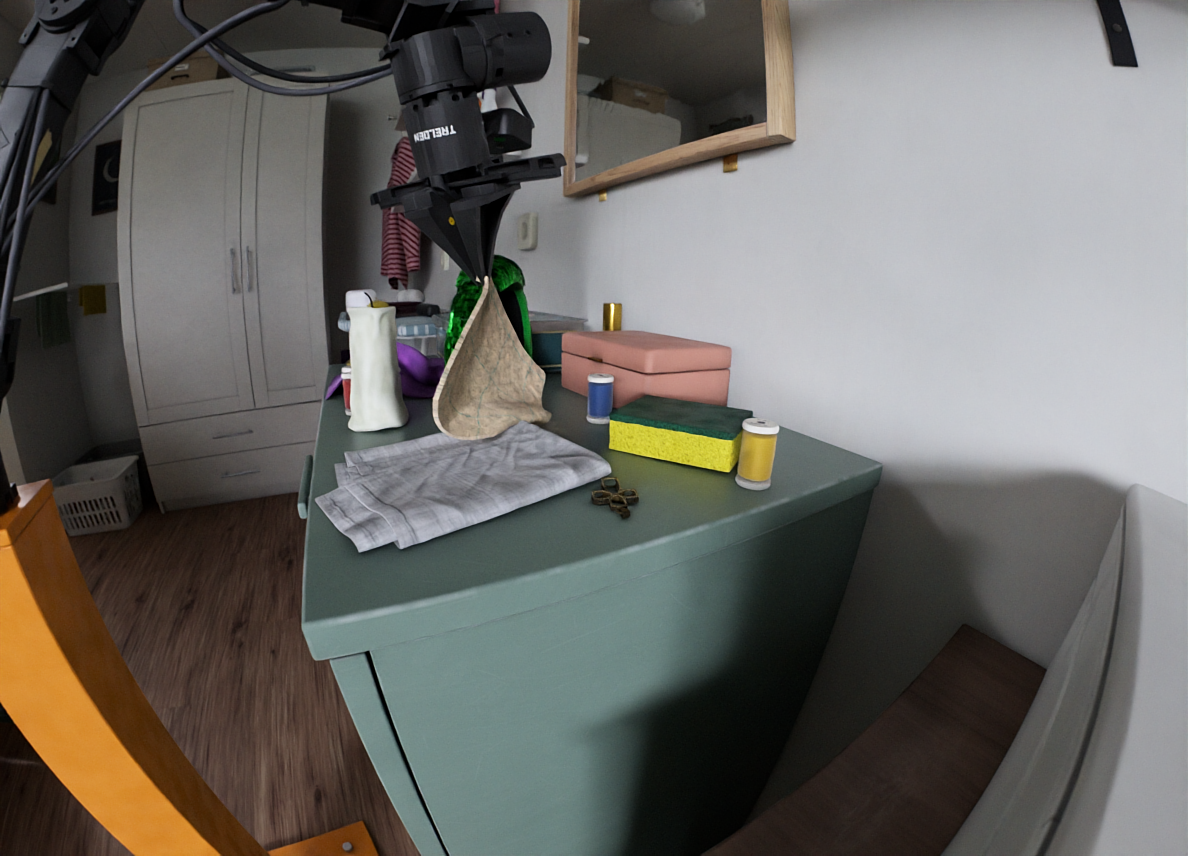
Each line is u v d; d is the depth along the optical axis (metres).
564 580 0.222
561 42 0.739
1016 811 0.070
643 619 0.265
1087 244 0.183
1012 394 0.259
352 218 2.305
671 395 0.463
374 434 0.405
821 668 0.448
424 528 0.233
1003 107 0.204
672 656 0.291
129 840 0.206
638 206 0.633
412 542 0.227
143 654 0.928
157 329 1.517
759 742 0.431
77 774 0.179
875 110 0.302
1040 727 0.117
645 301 0.656
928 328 0.315
